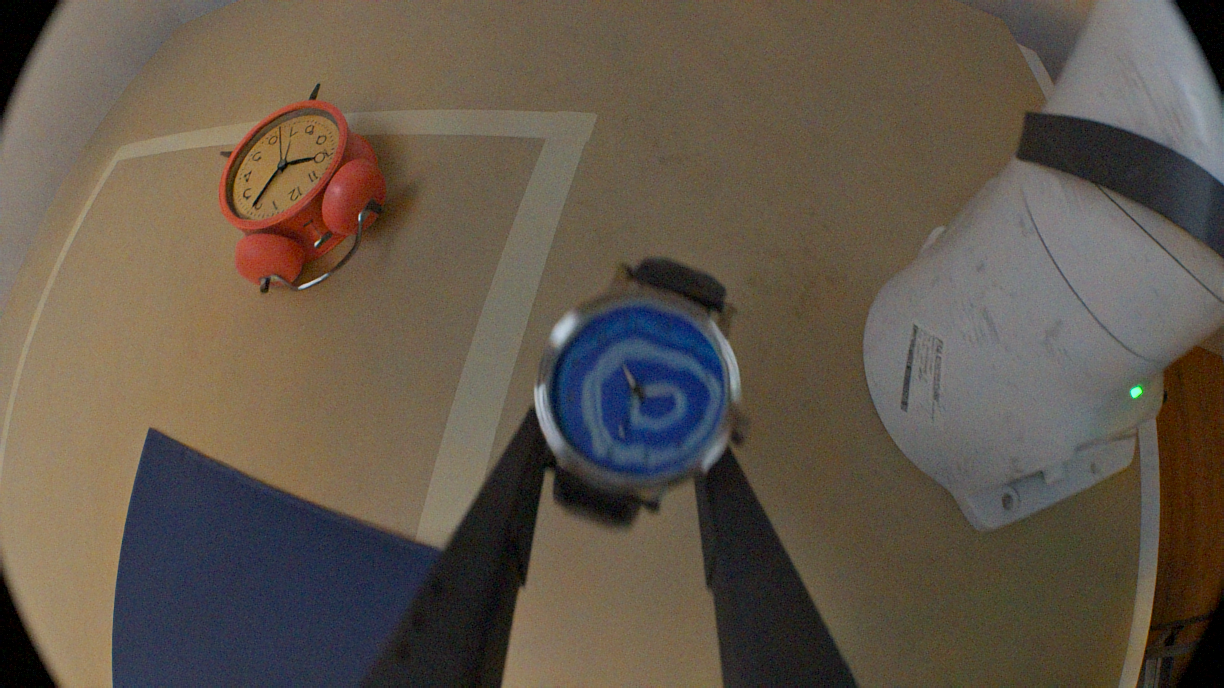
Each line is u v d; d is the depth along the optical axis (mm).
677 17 407
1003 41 403
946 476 232
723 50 384
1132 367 121
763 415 263
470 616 73
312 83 416
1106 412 152
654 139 343
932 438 227
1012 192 150
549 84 375
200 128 418
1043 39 544
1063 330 137
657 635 223
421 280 308
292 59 445
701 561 236
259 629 222
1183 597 691
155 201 379
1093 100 95
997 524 218
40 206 534
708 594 229
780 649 67
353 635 223
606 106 360
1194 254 76
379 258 318
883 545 230
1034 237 138
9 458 272
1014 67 383
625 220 316
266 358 295
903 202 313
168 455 267
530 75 382
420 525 249
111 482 262
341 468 263
